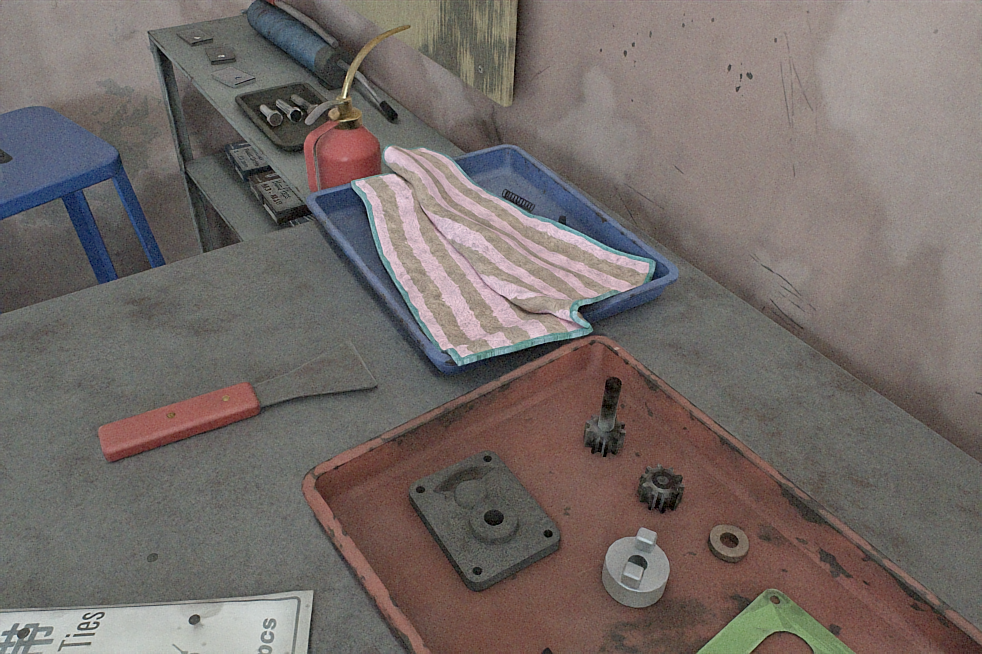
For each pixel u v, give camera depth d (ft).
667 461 1.926
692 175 2.586
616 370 2.107
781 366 2.220
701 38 2.366
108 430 1.888
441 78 3.696
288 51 4.360
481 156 2.916
